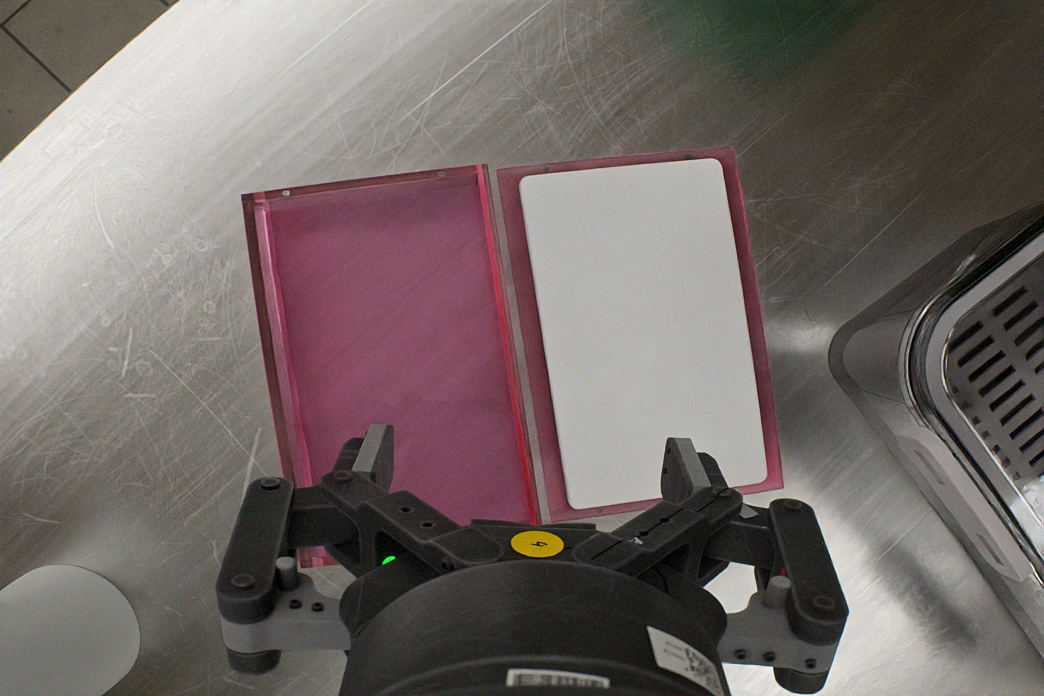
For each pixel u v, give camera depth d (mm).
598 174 386
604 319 389
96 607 360
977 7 403
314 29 382
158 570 388
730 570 405
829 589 190
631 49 392
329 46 383
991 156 406
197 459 387
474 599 145
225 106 381
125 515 386
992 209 407
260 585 181
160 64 378
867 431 407
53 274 379
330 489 225
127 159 379
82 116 377
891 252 404
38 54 1151
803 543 209
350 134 386
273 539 200
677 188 388
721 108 396
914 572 412
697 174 389
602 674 126
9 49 1147
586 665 127
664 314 390
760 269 400
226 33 380
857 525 409
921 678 415
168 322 384
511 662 127
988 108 405
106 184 379
